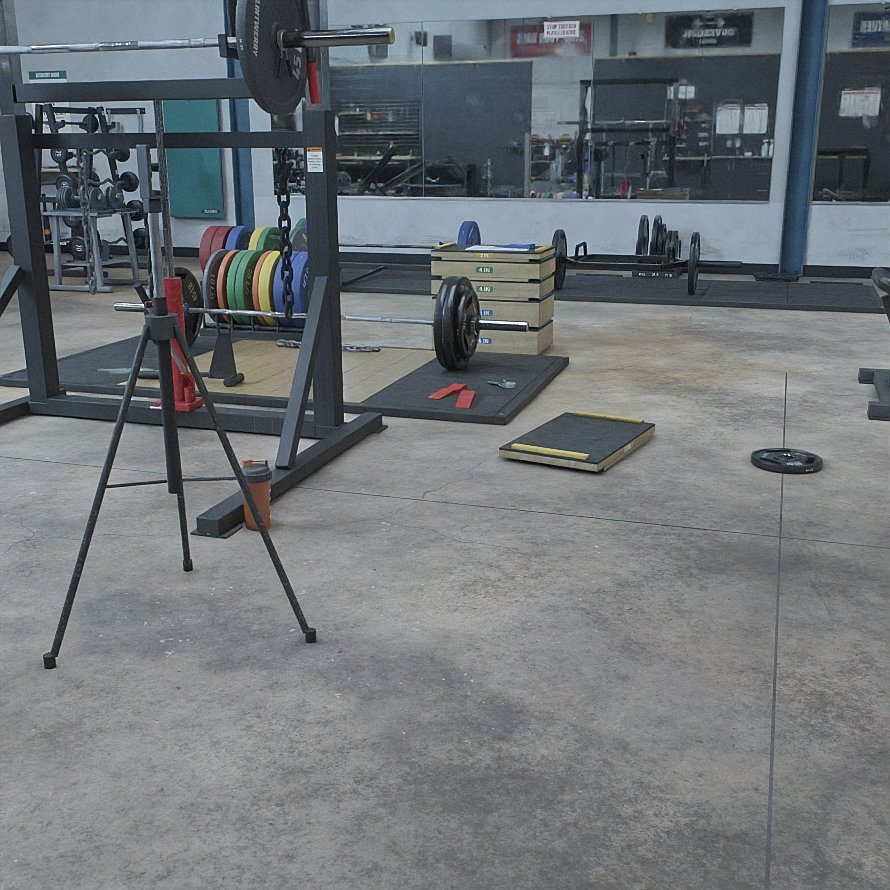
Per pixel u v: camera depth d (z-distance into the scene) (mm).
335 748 1976
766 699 2144
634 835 1723
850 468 3670
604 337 6195
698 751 1961
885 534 3048
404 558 2886
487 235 9785
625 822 1757
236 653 2349
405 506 3302
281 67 3286
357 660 2314
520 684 2208
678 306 7373
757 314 7011
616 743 1989
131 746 1986
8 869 1649
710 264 7592
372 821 1762
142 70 10427
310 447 3745
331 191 3800
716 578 2744
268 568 2821
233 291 6012
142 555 2915
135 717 2087
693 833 1728
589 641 2398
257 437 4094
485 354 5507
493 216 9719
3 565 2849
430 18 9414
